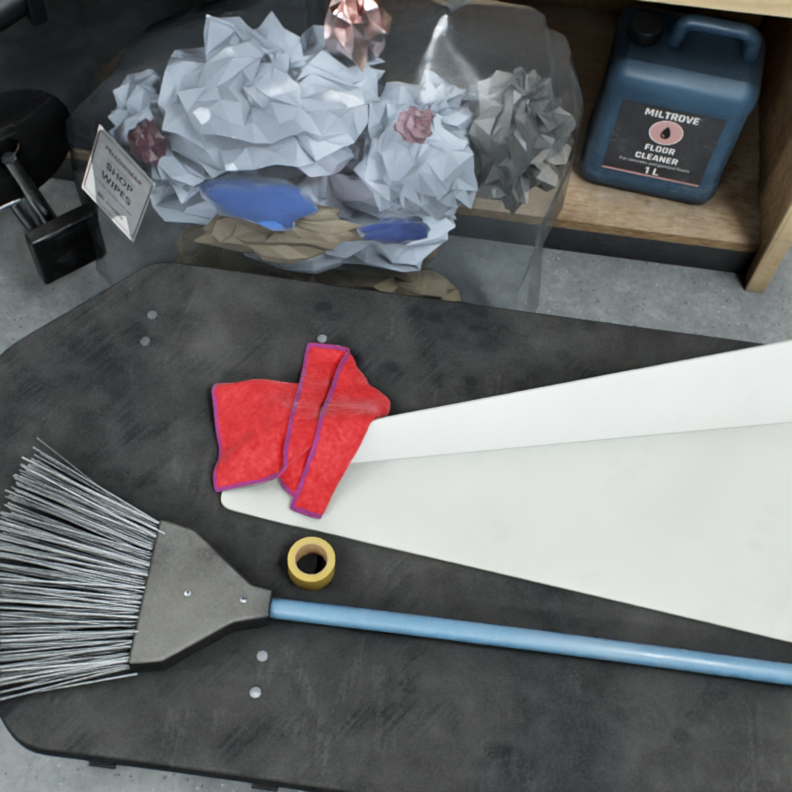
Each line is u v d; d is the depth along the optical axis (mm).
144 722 1086
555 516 1199
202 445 1222
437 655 1128
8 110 1386
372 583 1159
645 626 1153
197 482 1202
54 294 1681
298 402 1214
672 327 1706
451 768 1080
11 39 1807
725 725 1112
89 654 1092
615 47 1576
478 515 1195
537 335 1306
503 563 1172
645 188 1710
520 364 1287
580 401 1221
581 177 1742
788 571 1184
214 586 1118
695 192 1694
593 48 1866
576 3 1898
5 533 1159
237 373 1265
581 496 1211
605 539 1190
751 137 1793
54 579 1126
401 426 1205
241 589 1118
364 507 1193
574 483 1217
